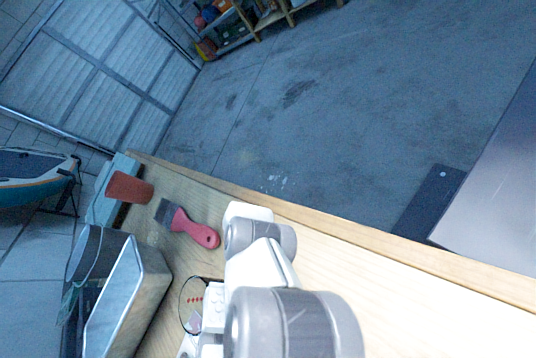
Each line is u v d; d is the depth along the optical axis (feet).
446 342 0.306
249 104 6.326
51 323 1.541
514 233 0.517
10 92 6.172
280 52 6.482
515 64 2.283
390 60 3.602
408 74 3.252
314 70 4.961
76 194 5.201
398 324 0.359
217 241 0.766
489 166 0.612
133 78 9.278
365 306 0.408
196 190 1.072
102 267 1.111
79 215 3.995
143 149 10.430
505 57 2.384
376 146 3.164
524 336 0.256
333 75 4.450
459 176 2.247
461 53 2.787
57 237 2.837
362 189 3.050
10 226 2.518
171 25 10.079
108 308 0.965
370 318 0.393
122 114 9.258
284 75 5.744
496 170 0.596
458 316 0.310
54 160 4.871
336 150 3.641
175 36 10.393
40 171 3.365
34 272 1.980
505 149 0.599
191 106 10.056
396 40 3.682
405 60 3.390
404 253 0.403
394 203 2.668
